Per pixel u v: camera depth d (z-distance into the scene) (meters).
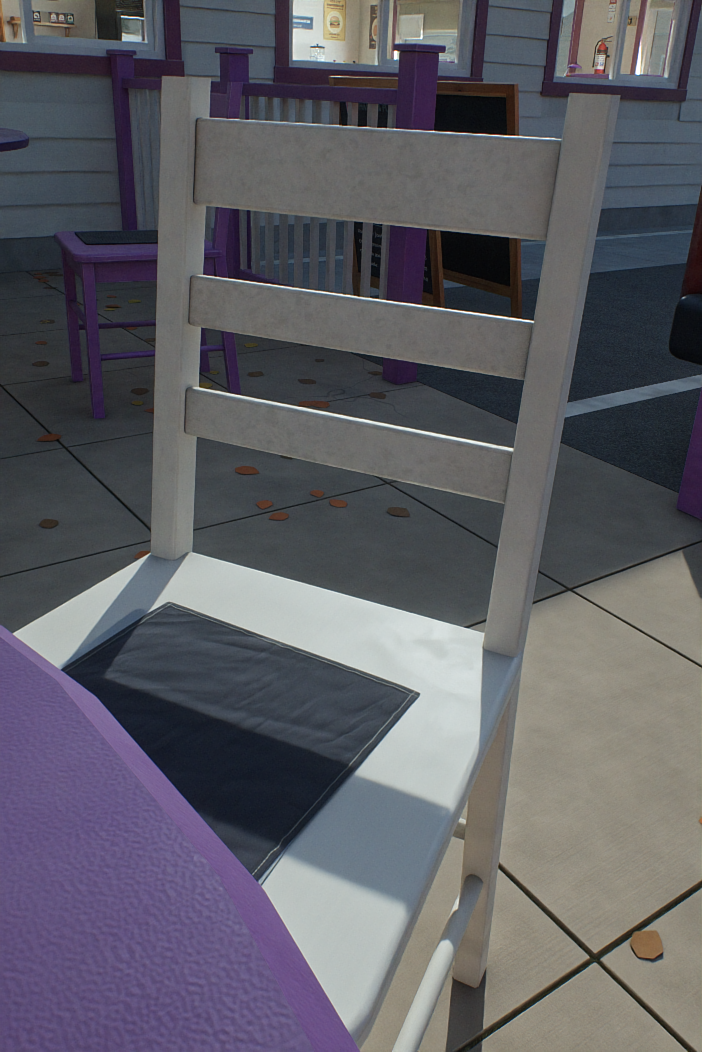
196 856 0.176
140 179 4.443
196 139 0.759
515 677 0.734
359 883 0.528
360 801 0.589
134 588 0.824
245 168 0.747
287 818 0.570
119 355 2.533
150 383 2.883
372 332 0.736
